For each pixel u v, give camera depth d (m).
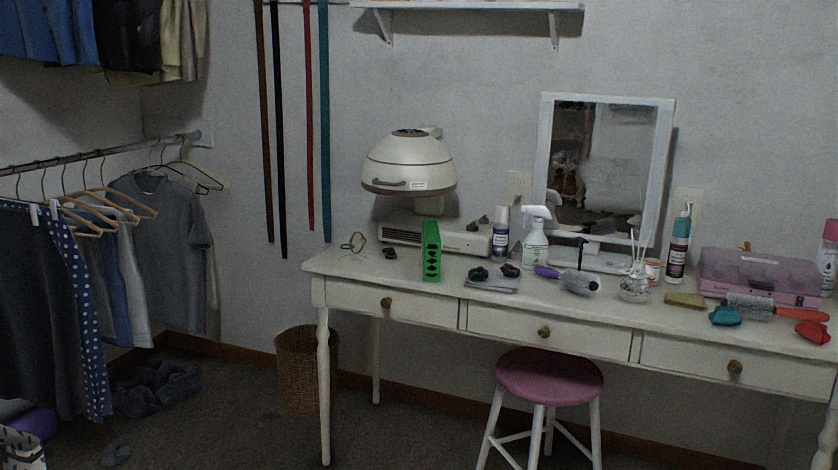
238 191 2.519
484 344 2.309
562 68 1.930
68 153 2.285
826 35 1.662
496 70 2.005
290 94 2.304
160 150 2.605
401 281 1.764
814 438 1.973
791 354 1.438
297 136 2.345
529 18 1.923
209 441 2.232
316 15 2.177
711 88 1.797
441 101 2.101
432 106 2.118
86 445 2.194
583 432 2.251
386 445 2.235
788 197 1.805
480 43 1.999
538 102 1.986
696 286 1.774
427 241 1.716
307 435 2.279
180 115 2.515
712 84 1.793
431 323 1.792
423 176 1.802
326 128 2.248
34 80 2.123
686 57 1.797
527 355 1.976
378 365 2.431
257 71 2.327
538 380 1.833
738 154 1.820
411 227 2.016
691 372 1.558
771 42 1.711
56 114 2.218
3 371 1.938
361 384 2.558
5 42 1.831
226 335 2.771
